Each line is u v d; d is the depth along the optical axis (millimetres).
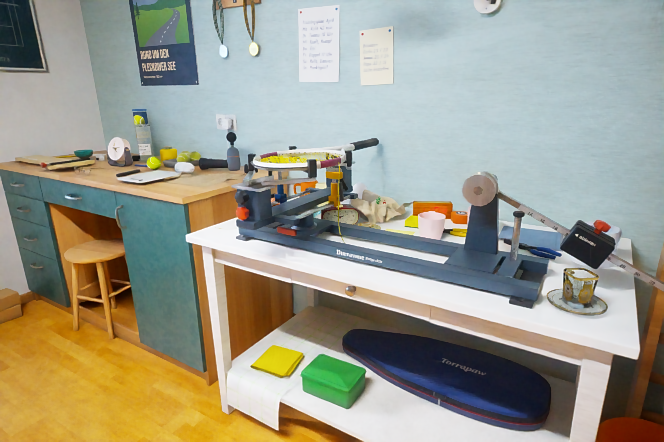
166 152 2319
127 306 2567
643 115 1303
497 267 1179
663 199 1329
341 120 1869
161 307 1868
